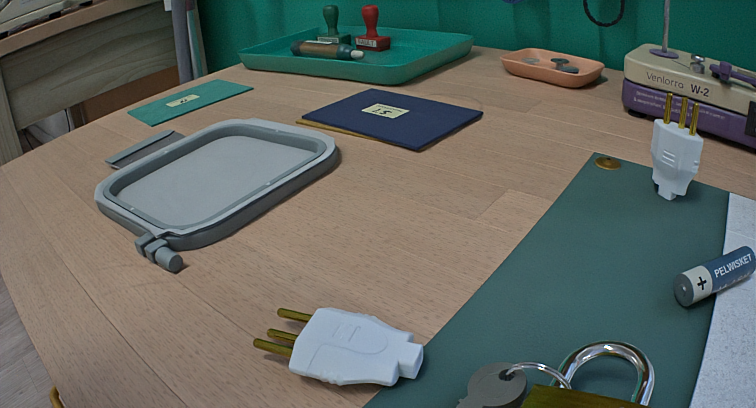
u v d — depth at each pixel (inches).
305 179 11.93
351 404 6.38
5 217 12.10
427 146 13.47
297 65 20.71
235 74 22.81
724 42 16.20
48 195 13.09
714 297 7.01
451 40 22.70
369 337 6.73
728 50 16.22
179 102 19.35
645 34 18.74
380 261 9.17
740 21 15.21
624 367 6.18
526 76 18.48
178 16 25.46
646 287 7.56
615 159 11.76
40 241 10.70
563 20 21.19
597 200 10.18
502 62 19.07
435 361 6.82
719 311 6.54
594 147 12.77
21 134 128.34
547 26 21.89
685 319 6.73
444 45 22.95
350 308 8.11
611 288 7.69
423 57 18.62
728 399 5.05
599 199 10.20
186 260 9.63
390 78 18.14
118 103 61.65
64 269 9.56
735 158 11.69
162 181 12.91
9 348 47.26
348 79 19.55
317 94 18.46
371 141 14.06
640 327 6.79
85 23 30.49
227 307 8.31
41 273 9.45
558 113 15.14
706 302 6.96
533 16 22.13
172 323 7.98
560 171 11.68
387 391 6.41
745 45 15.51
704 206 9.52
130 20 34.17
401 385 6.49
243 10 35.96
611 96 16.53
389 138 13.62
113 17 32.90
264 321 7.95
